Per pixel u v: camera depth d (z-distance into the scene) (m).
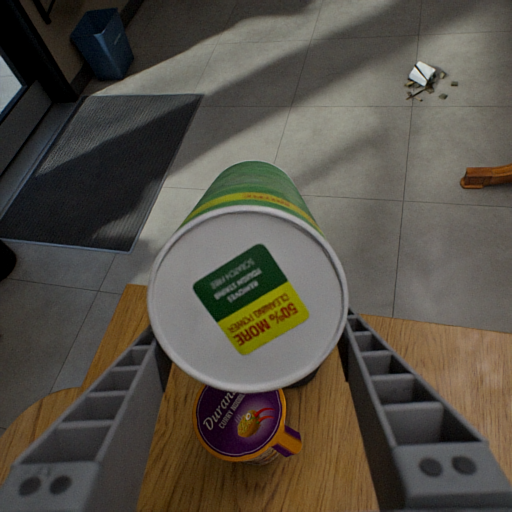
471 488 0.088
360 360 0.132
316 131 2.205
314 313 0.150
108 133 2.516
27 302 1.956
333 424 0.528
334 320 0.151
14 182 2.433
